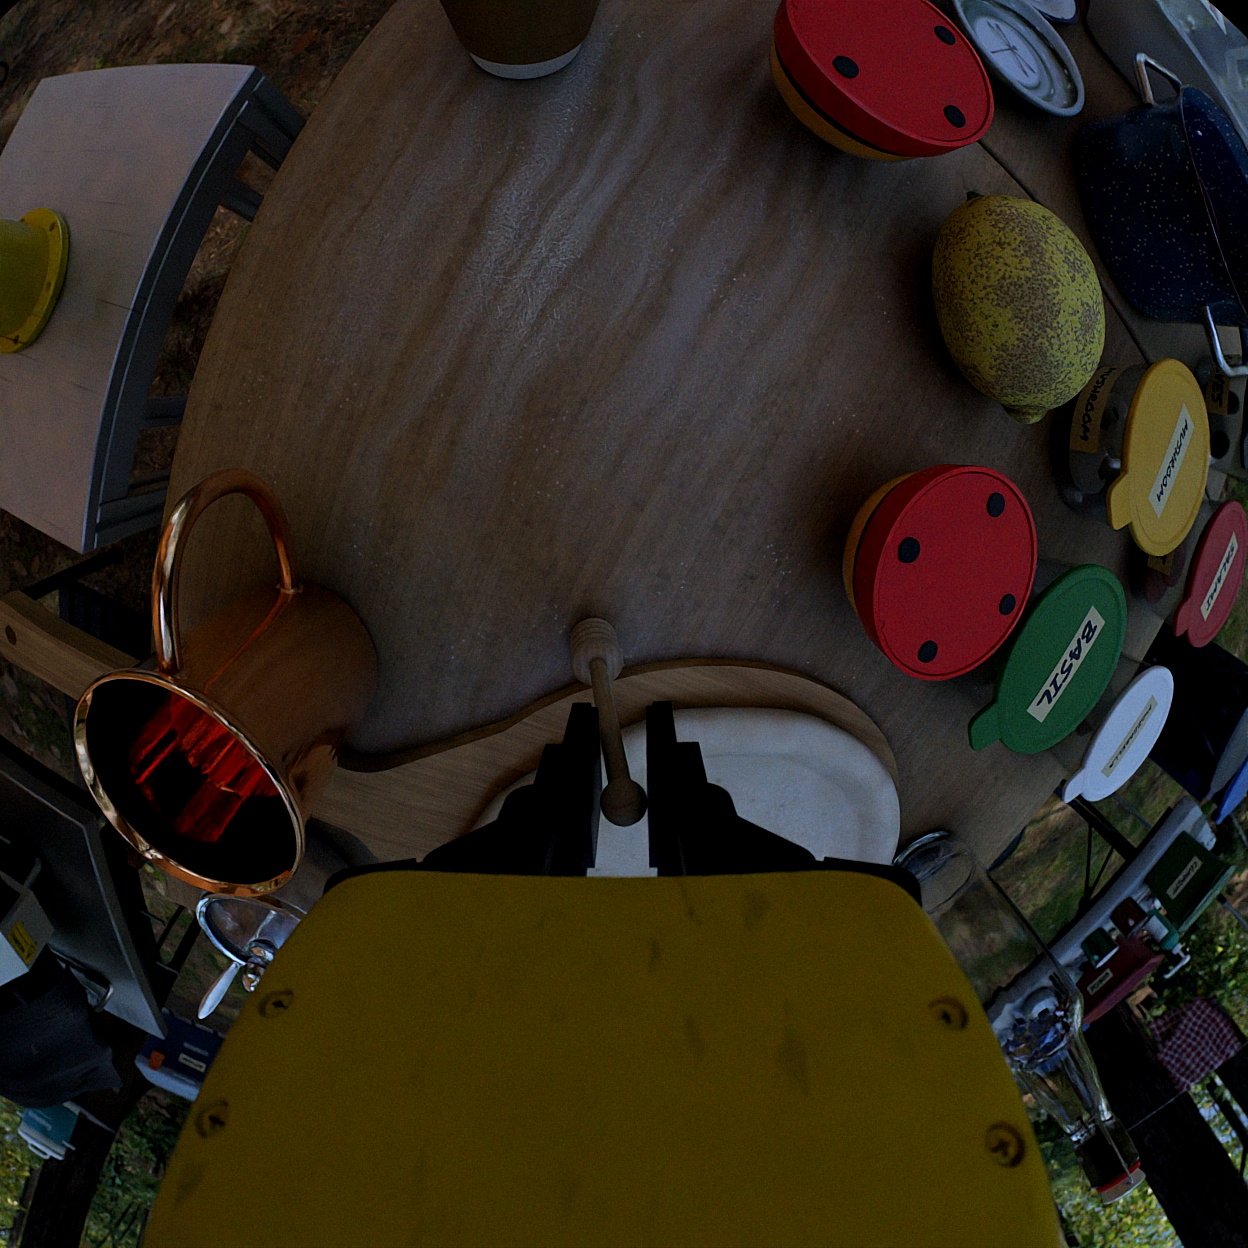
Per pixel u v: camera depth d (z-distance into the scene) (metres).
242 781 0.179
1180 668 0.847
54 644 0.170
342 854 0.263
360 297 0.149
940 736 0.273
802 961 0.054
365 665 0.197
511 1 0.066
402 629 0.210
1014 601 0.168
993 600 0.168
